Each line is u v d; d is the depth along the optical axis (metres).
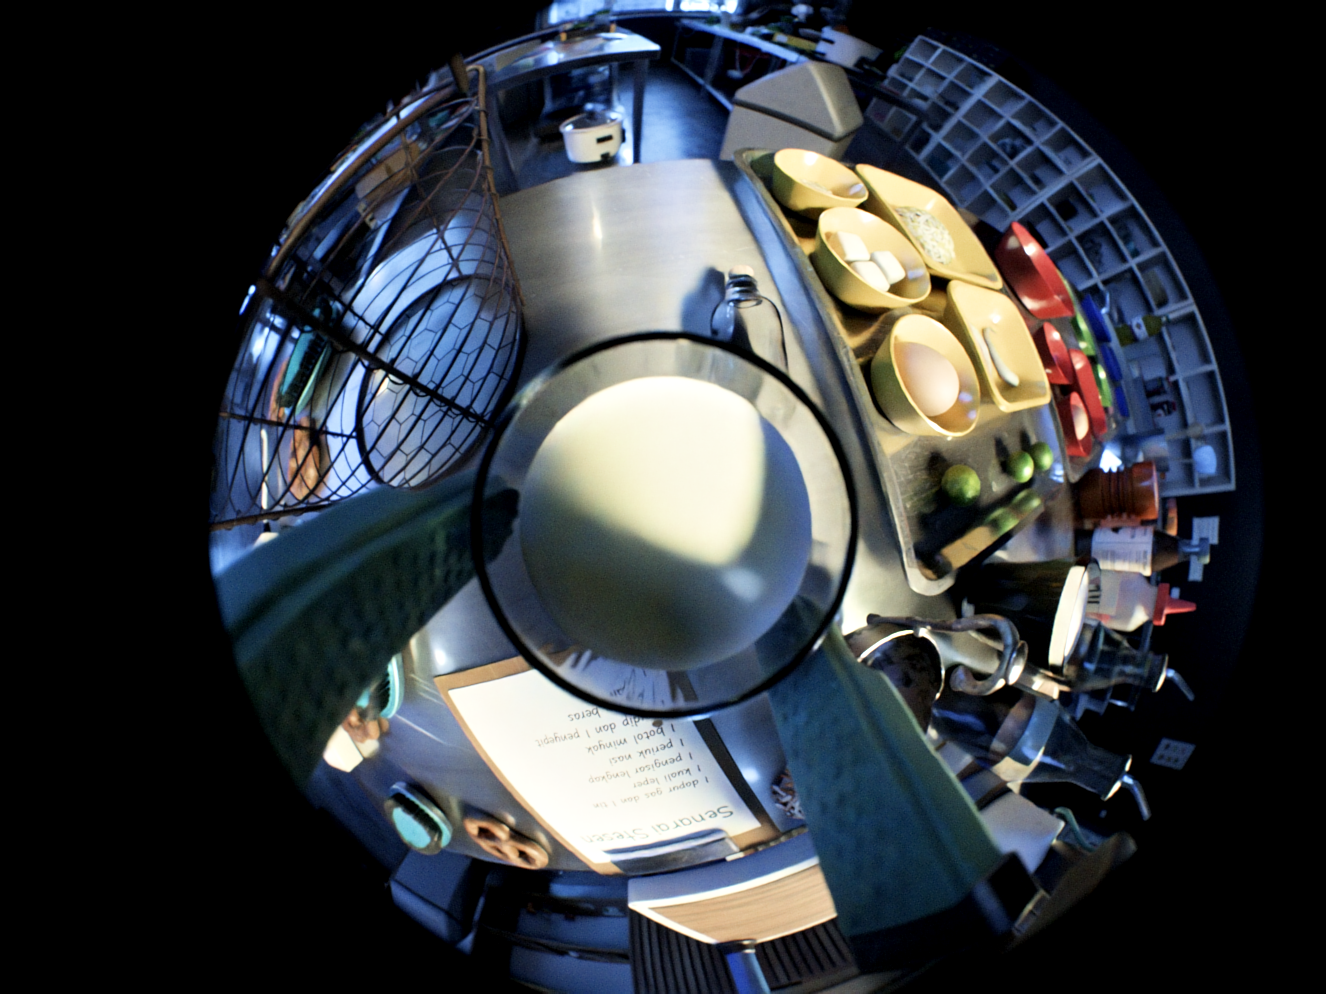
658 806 0.141
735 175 0.187
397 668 0.102
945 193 1.601
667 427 0.067
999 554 0.218
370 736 0.079
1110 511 0.227
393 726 0.099
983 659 0.211
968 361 0.171
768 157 0.174
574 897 0.550
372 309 0.109
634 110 0.467
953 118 0.893
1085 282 1.059
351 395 0.108
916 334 0.179
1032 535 0.235
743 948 0.092
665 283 0.168
